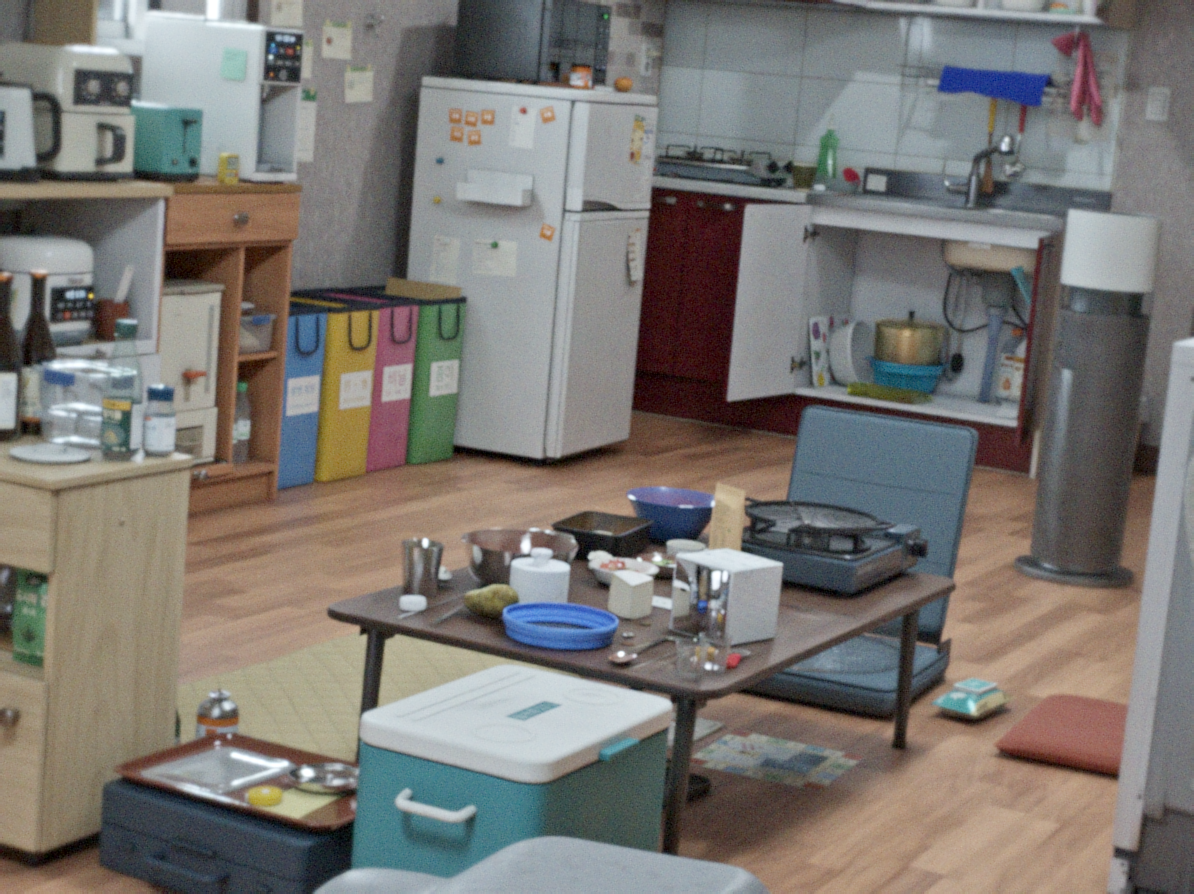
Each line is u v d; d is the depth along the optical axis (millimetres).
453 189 7116
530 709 3186
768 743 4327
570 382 7058
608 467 7231
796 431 8160
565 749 3016
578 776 3050
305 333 6384
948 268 8004
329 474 6575
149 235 5611
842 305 8389
